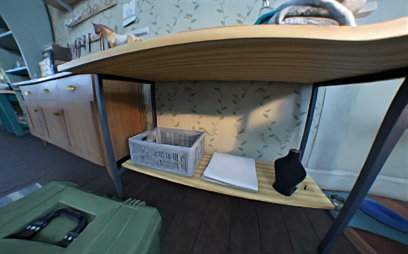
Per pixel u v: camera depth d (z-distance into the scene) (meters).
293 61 0.286
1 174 0.723
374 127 0.570
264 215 0.585
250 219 0.568
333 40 0.152
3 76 2.021
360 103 0.571
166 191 0.752
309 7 0.148
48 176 0.737
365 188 0.280
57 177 0.744
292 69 0.368
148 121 1.043
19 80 1.371
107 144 0.563
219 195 0.733
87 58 0.305
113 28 0.913
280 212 0.594
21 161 0.876
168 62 0.360
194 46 0.236
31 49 1.070
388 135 0.240
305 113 0.685
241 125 0.820
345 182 0.672
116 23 0.912
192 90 0.861
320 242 0.418
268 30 0.176
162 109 0.972
